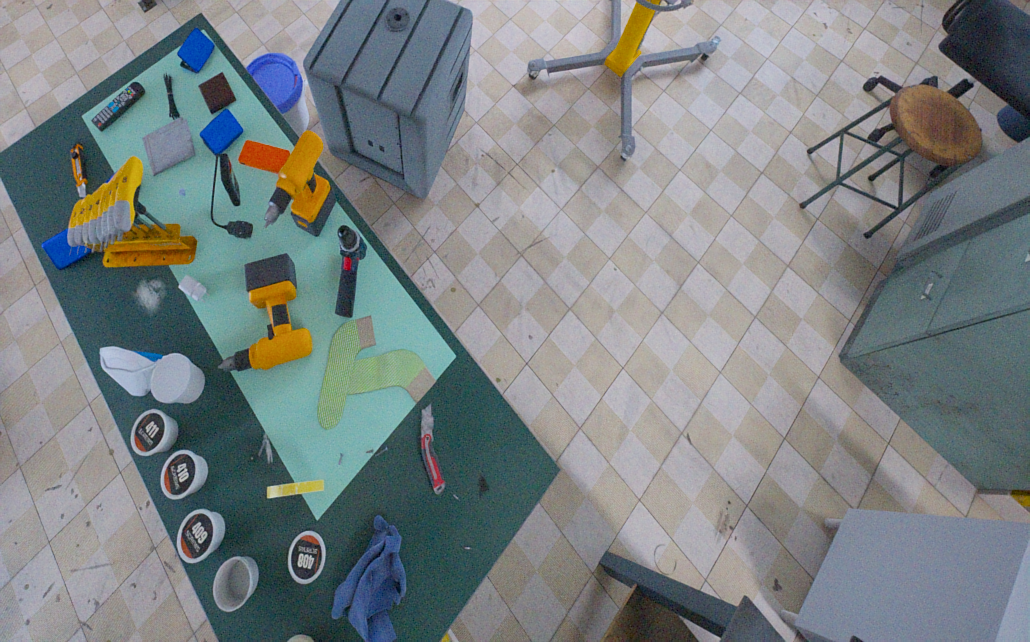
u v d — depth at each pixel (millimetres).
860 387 1837
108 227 960
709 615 986
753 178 2196
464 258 2057
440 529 966
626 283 2007
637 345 1907
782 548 1636
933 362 1572
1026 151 1689
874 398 1821
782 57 2470
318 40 1782
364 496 990
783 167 2217
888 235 2080
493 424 1042
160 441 976
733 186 2181
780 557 1626
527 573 1615
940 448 1726
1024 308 1289
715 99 2371
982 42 1882
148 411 996
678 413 1807
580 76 2434
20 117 2369
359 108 1876
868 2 2613
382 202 2166
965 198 1815
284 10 2632
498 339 1921
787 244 2068
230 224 1203
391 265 1186
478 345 1913
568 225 2113
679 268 2030
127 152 1321
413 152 1854
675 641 1283
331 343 1107
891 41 2504
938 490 1699
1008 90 1810
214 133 1282
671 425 1791
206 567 945
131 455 1025
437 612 913
